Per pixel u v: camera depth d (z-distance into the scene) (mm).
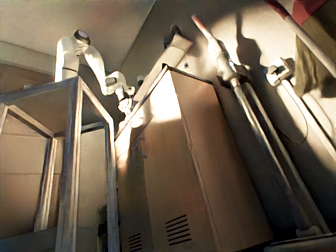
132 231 1079
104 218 1780
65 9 2052
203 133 888
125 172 1274
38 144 1819
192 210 725
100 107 1171
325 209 675
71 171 721
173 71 1037
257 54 988
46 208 1079
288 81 842
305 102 775
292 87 825
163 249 831
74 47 1437
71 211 655
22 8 1972
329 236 526
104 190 1913
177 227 779
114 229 957
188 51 1487
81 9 2081
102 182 1944
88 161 1981
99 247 1594
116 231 960
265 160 873
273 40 928
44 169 1173
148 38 2144
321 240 522
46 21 2112
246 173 901
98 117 1200
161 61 1532
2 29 2097
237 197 783
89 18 2171
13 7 1952
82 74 2545
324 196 683
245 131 980
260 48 979
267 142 765
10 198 1511
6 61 2076
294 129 794
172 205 826
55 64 2402
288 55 859
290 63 846
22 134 1793
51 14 2065
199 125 904
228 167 854
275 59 905
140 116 1214
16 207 1501
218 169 812
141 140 1154
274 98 882
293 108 809
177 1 1741
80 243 788
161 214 881
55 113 1149
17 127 1802
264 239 739
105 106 2467
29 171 1668
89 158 2003
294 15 791
